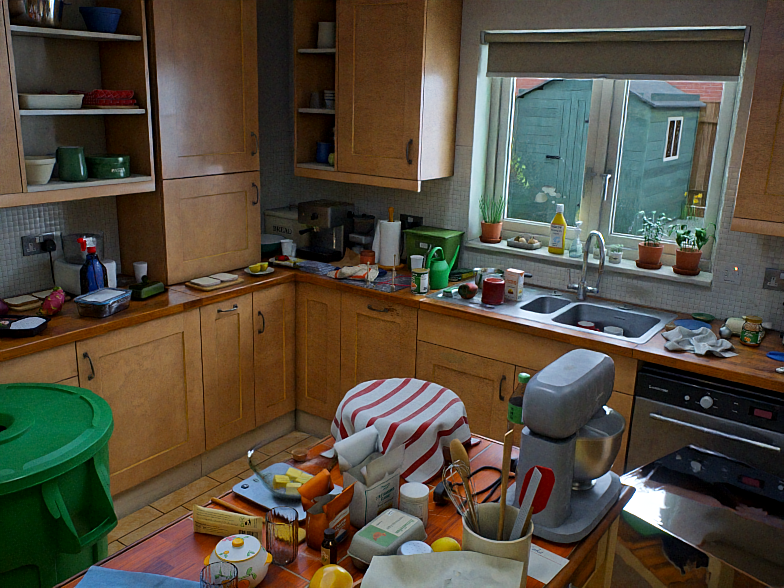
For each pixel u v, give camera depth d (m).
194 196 3.421
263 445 3.835
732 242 3.050
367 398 1.938
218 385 3.447
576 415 1.525
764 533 2.085
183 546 1.521
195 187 3.417
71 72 3.185
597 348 2.841
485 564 1.317
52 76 3.120
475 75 3.579
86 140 3.300
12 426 2.082
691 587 2.039
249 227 3.744
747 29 2.867
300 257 4.036
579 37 3.256
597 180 3.486
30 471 1.875
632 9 3.095
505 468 1.389
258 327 3.585
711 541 2.040
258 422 3.712
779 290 2.976
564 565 1.496
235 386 3.540
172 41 3.179
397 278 3.648
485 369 3.182
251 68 3.562
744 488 2.321
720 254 3.087
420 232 3.715
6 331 2.691
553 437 1.533
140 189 3.207
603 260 3.101
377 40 3.479
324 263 3.777
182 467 3.399
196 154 3.395
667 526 2.104
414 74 3.391
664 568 2.101
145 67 3.114
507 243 3.680
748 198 2.678
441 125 3.580
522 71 3.484
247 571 1.366
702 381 2.711
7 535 1.880
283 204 4.428
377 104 3.554
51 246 3.234
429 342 3.329
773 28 2.523
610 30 3.282
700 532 2.080
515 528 1.333
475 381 3.234
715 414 2.650
